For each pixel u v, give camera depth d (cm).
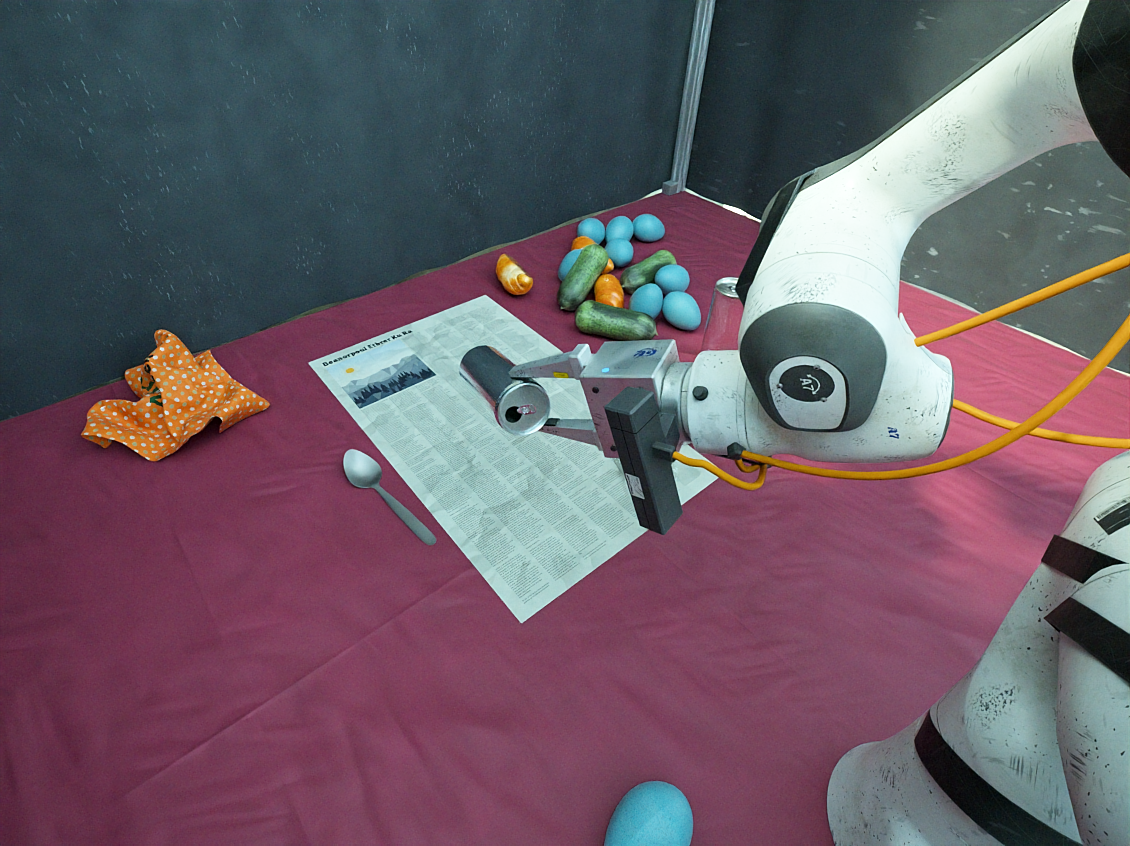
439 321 105.5
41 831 48.6
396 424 85.5
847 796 49.4
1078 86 23.6
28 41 66.8
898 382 37.2
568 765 53.2
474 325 104.9
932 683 59.6
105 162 76.7
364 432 84.2
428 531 71.6
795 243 38.3
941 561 70.6
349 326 103.7
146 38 72.9
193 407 83.1
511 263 111.2
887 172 37.5
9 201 72.8
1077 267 98.9
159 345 87.0
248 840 48.5
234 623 62.4
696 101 138.7
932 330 107.7
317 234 100.5
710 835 49.6
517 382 57.1
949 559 70.8
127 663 59.0
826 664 60.8
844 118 117.3
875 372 35.5
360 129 95.2
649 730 55.6
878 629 63.8
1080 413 91.5
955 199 37.5
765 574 68.6
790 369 36.4
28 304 79.3
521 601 65.1
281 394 89.8
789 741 55.2
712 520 74.2
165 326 92.0
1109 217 93.2
